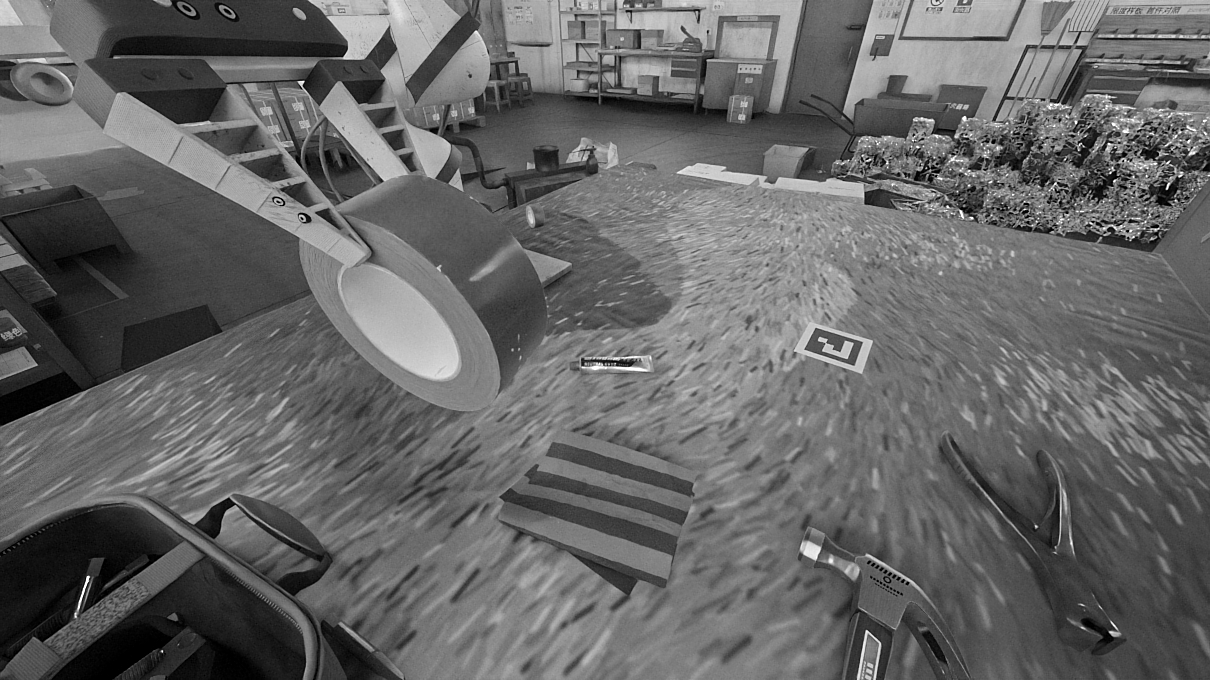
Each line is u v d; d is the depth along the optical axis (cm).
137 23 15.5
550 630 35.6
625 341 67.1
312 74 22.7
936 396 57.0
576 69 826.2
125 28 15.2
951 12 560.2
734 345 66.1
